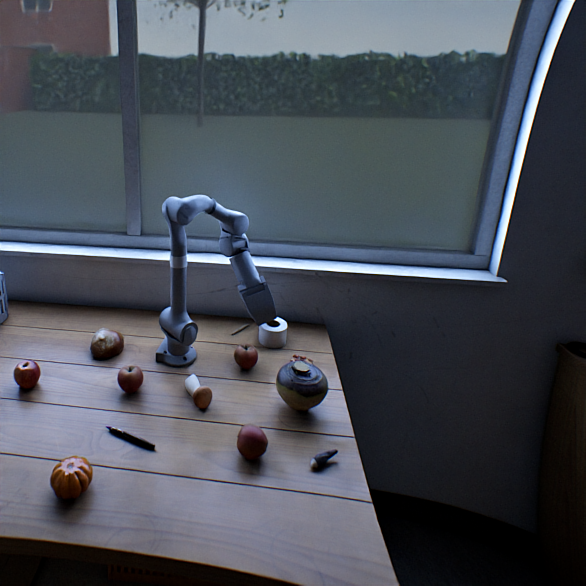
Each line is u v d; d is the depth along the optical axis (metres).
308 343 1.387
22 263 1.614
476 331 1.445
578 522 1.455
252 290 1.306
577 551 1.487
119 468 0.956
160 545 0.804
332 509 0.870
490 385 1.493
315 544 0.810
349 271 1.418
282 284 1.493
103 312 1.556
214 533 0.824
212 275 1.521
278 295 1.507
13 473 0.943
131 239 1.580
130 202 1.539
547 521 1.559
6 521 0.850
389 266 1.454
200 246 1.550
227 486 0.914
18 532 0.831
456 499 1.639
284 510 0.866
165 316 1.296
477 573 1.585
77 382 1.214
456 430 1.560
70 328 1.462
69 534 0.824
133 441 1.024
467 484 1.614
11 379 1.224
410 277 1.393
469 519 1.642
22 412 1.108
